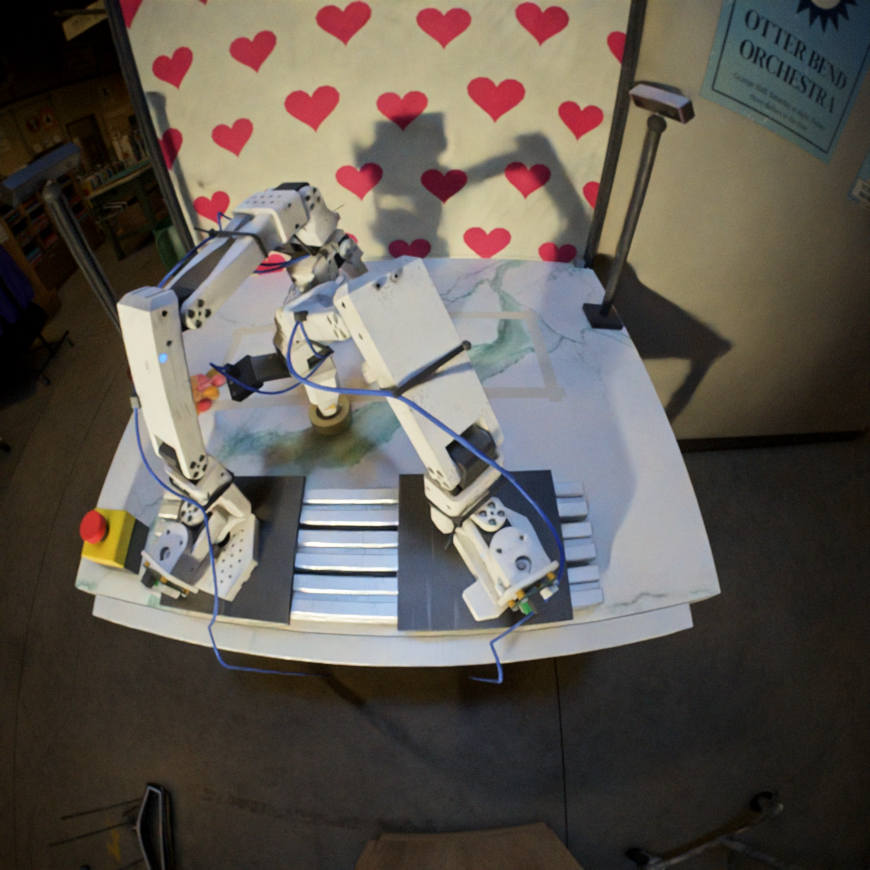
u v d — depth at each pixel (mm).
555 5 293
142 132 382
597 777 844
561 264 719
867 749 605
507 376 537
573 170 548
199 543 292
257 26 297
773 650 993
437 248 702
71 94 2745
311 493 394
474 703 1022
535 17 315
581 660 1083
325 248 323
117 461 461
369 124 479
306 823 760
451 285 664
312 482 447
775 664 959
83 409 1719
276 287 683
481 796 839
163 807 683
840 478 1405
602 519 417
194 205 551
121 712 879
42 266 2492
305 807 794
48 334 2294
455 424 242
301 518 378
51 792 580
